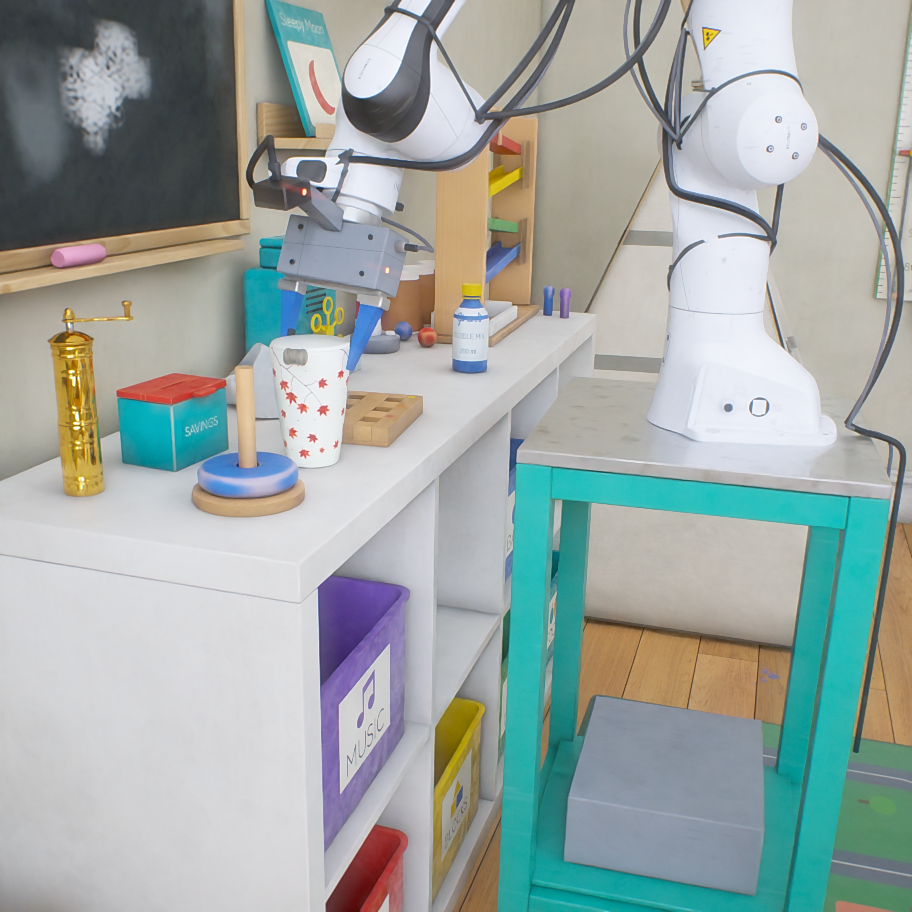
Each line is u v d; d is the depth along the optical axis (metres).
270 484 0.995
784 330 2.877
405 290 1.924
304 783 0.952
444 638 1.578
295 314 1.165
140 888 1.056
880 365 1.173
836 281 3.132
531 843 1.270
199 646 0.943
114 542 0.938
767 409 1.182
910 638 2.481
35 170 1.094
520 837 1.270
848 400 1.385
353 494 1.061
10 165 1.057
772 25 1.073
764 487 1.069
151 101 1.278
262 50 1.551
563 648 1.573
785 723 1.514
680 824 1.280
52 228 1.130
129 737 1.001
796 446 1.163
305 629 0.914
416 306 1.942
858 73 2.954
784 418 1.182
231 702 0.950
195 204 1.402
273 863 0.992
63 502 1.017
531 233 2.177
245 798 0.978
